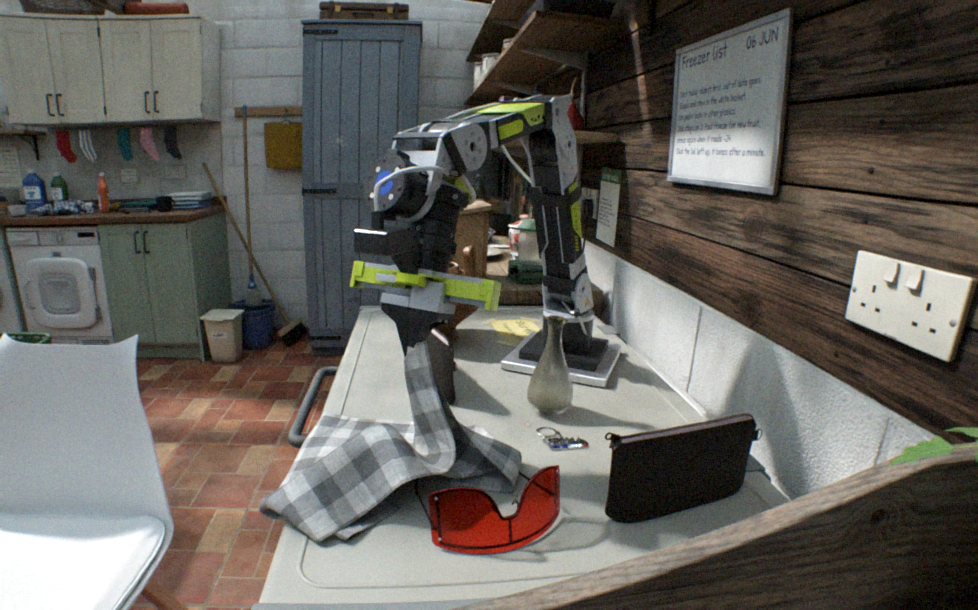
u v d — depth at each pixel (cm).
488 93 266.2
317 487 50.1
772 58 67.8
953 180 42.8
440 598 41.7
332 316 306.1
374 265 60.1
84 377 95.7
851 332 56.6
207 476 184.9
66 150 273.8
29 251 259.5
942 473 27.6
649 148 114.2
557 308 94.2
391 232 48.1
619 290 133.8
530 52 151.8
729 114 80.2
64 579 78.6
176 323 284.0
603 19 119.7
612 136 128.5
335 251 295.7
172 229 268.5
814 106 61.3
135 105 270.1
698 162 91.3
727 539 26.8
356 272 60.8
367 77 271.1
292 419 234.6
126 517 95.1
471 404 78.8
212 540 151.5
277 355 309.9
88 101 264.7
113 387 95.7
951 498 28.5
